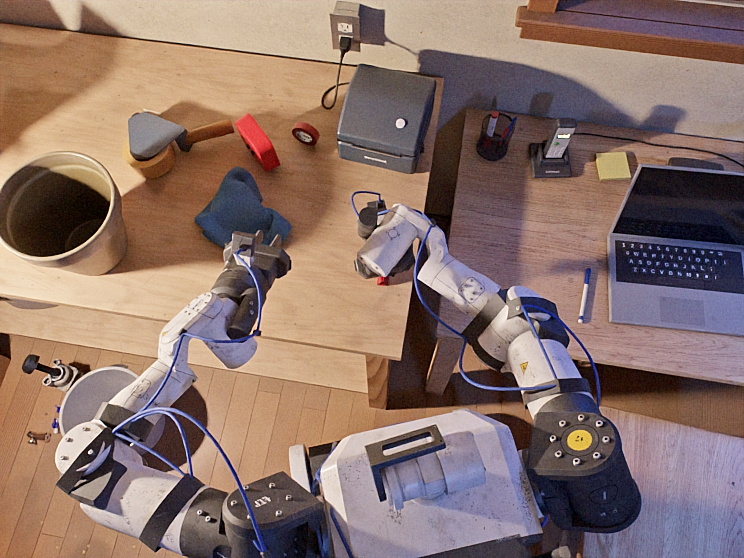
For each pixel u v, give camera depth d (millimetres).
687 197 1443
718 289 1504
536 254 1565
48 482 2102
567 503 839
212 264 1453
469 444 711
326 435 2140
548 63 1545
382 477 705
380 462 693
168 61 1674
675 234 1532
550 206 1613
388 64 1645
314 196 1513
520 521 777
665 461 1650
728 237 1519
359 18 1452
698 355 1462
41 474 2112
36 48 1699
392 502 708
